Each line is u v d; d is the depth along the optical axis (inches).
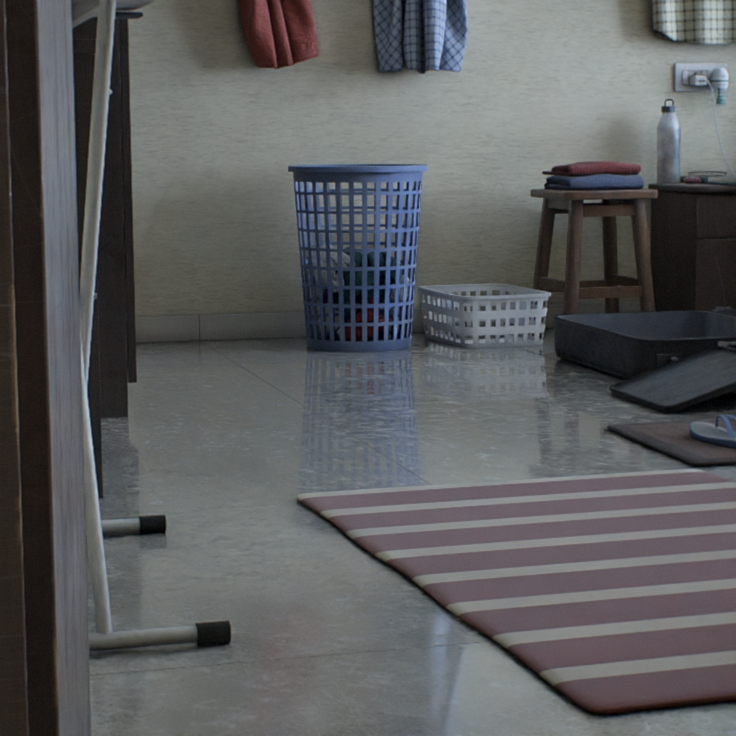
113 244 149.57
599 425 145.53
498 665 79.71
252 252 208.73
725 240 209.30
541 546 101.10
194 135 205.22
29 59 30.91
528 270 218.17
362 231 193.64
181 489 120.12
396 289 196.51
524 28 214.20
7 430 25.65
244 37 205.36
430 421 148.13
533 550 100.13
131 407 156.91
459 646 82.72
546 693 75.66
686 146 221.71
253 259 208.87
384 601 90.82
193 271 207.15
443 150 213.39
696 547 100.61
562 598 89.70
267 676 78.30
